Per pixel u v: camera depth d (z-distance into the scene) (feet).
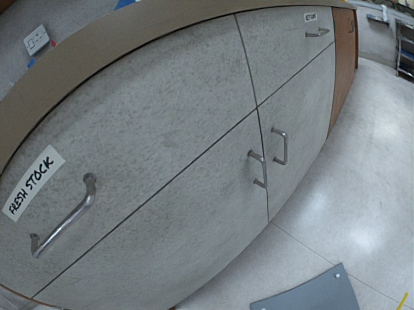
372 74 4.207
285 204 2.602
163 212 0.762
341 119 3.388
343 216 1.997
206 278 1.704
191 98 0.617
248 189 1.233
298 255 1.920
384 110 2.920
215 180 0.916
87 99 0.388
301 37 0.940
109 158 0.502
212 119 0.726
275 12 0.686
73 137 0.398
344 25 1.791
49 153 0.355
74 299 0.543
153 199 0.692
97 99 0.409
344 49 2.059
